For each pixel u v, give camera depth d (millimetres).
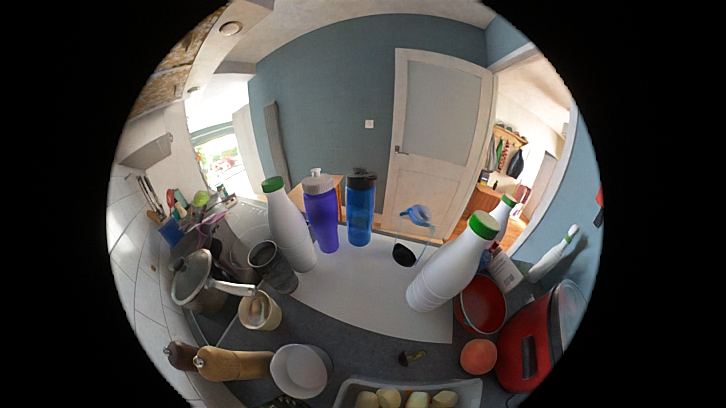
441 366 125
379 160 1364
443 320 204
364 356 167
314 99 1119
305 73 917
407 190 1341
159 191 350
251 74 880
